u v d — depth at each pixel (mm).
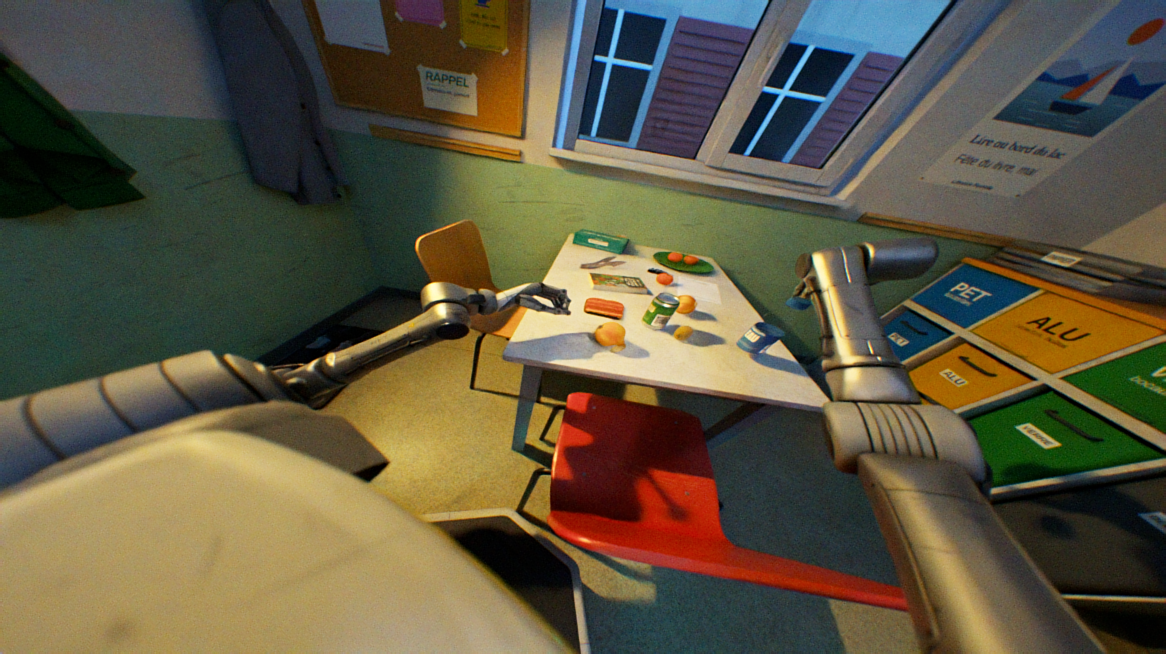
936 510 207
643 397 1452
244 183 996
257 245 1089
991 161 1028
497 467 1045
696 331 781
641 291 923
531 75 992
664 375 605
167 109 783
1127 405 824
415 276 1746
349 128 1179
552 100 1037
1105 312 901
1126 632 906
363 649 70
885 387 318
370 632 73
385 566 84
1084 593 888
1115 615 939
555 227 1405
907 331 1434
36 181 592
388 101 1087
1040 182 1059
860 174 1131
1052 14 779
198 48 806
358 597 78
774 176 1171
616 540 287
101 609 69
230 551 81
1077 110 909
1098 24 782
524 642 76
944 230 1203
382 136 1177
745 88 984
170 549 80
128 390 150
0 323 640
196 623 70
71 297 720
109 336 799
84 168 642
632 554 263
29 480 109
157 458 98
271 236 1128
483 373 1425
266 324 1207
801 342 1802
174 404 153
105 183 679
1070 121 929
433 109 1091
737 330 821
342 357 476
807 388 642
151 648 66
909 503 218
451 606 79
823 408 344
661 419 835
